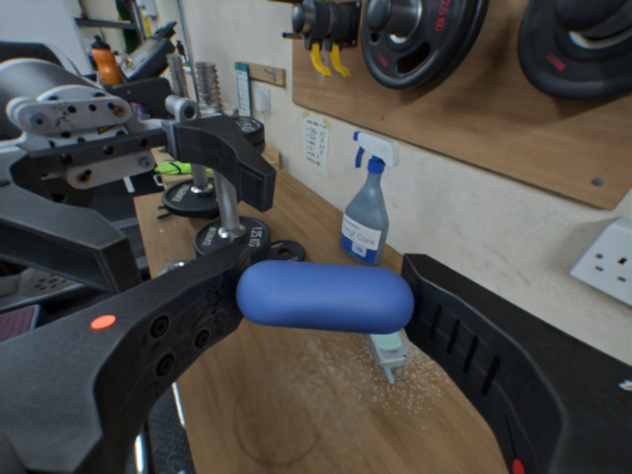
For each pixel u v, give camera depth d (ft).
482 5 1.174
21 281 0.904
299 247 2.004
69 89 0.441
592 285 1.164
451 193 1.731
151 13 7.531
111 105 0.478
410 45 1.365
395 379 1.263
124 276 0.314
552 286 1.407
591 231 1.216
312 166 3.036
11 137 0.477
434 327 0.270
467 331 0.234
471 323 0.229
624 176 1.045
